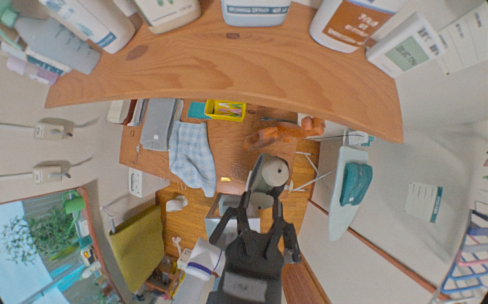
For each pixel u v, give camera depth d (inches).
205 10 3.64
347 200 20.09
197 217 50.75
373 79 3.48
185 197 50.50
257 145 9.88
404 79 4.70
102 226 18.56
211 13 3.62
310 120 10.22
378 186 18.39
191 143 20.48
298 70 3.45
